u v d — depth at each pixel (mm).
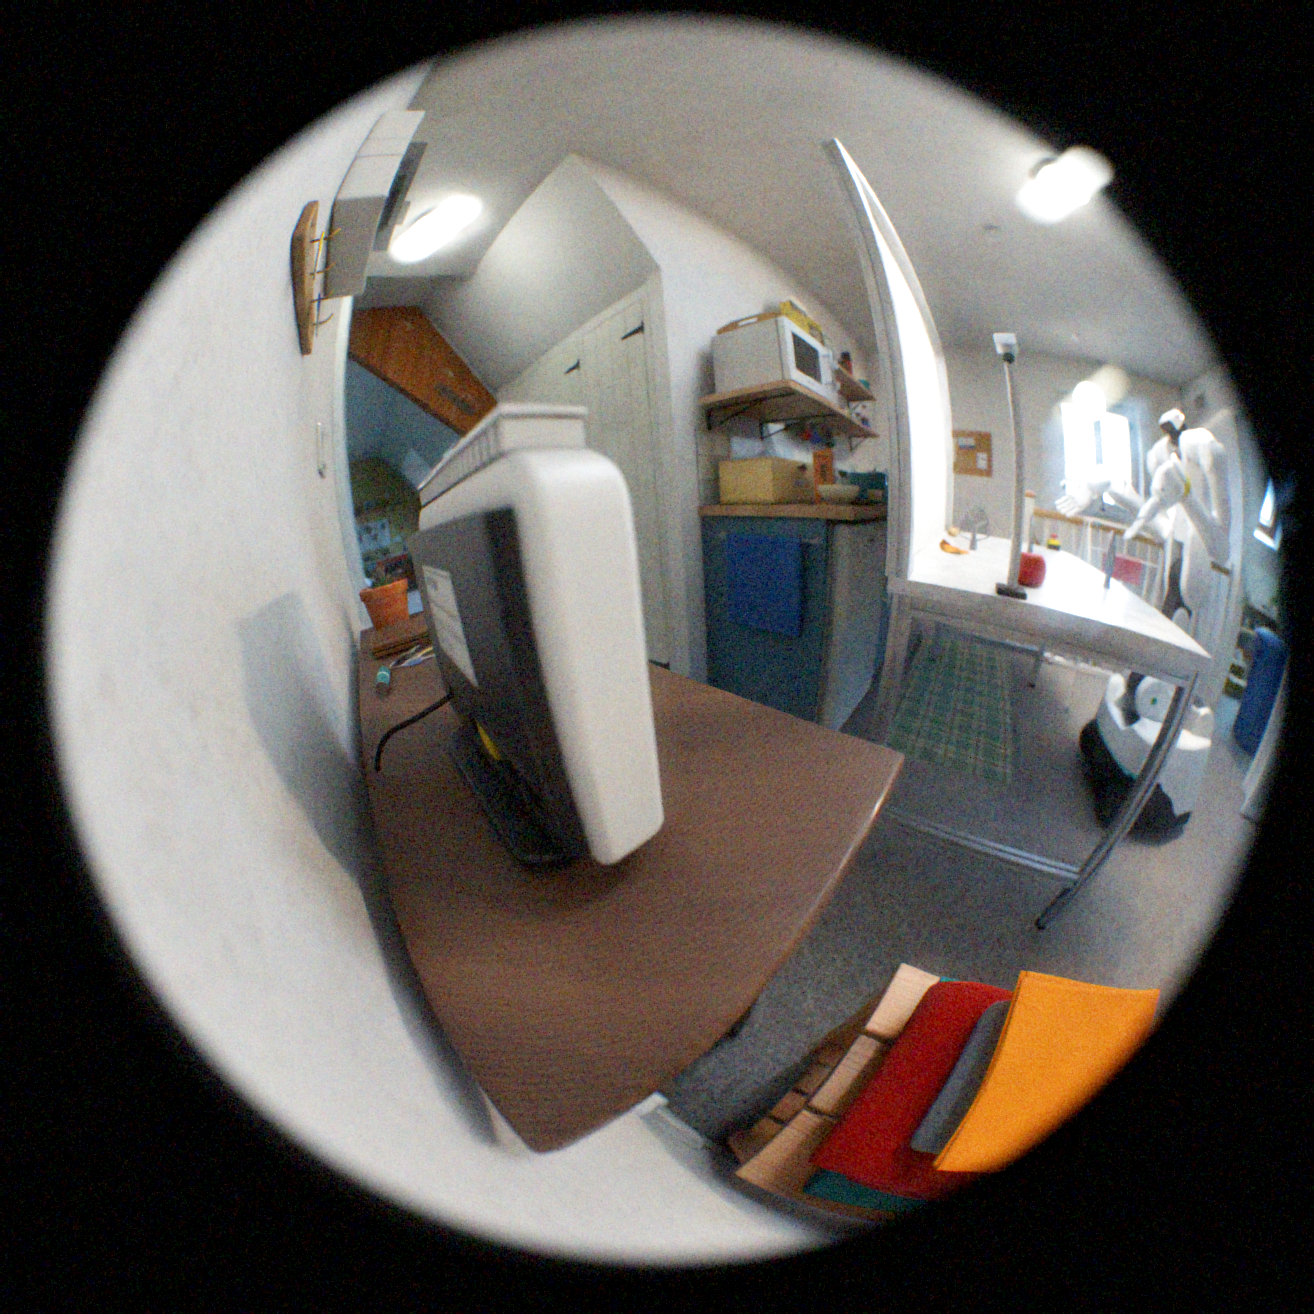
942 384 1361
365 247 189
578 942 105
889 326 439
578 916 116
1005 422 1915
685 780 189
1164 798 347
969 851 601
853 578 1132
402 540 5734
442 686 311
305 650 191
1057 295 638
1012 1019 87
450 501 126
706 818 162
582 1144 64
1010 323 1223
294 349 157
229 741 59
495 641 95
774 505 1152
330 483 566
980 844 591
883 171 461
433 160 329
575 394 1537
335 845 115
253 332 62
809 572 1151
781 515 1146
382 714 263
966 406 2119
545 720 101
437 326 1665
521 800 145
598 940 106
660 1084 57
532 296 1280
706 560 1450
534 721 98
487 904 117
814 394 1093
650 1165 71
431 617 185
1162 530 439
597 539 90
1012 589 464
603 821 112
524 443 87
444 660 189
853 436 2371
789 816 157
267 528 137
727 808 167
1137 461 1060
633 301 1112
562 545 83
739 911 115
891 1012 221
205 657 55
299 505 238
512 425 84
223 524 74
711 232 1055
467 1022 68
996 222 428
